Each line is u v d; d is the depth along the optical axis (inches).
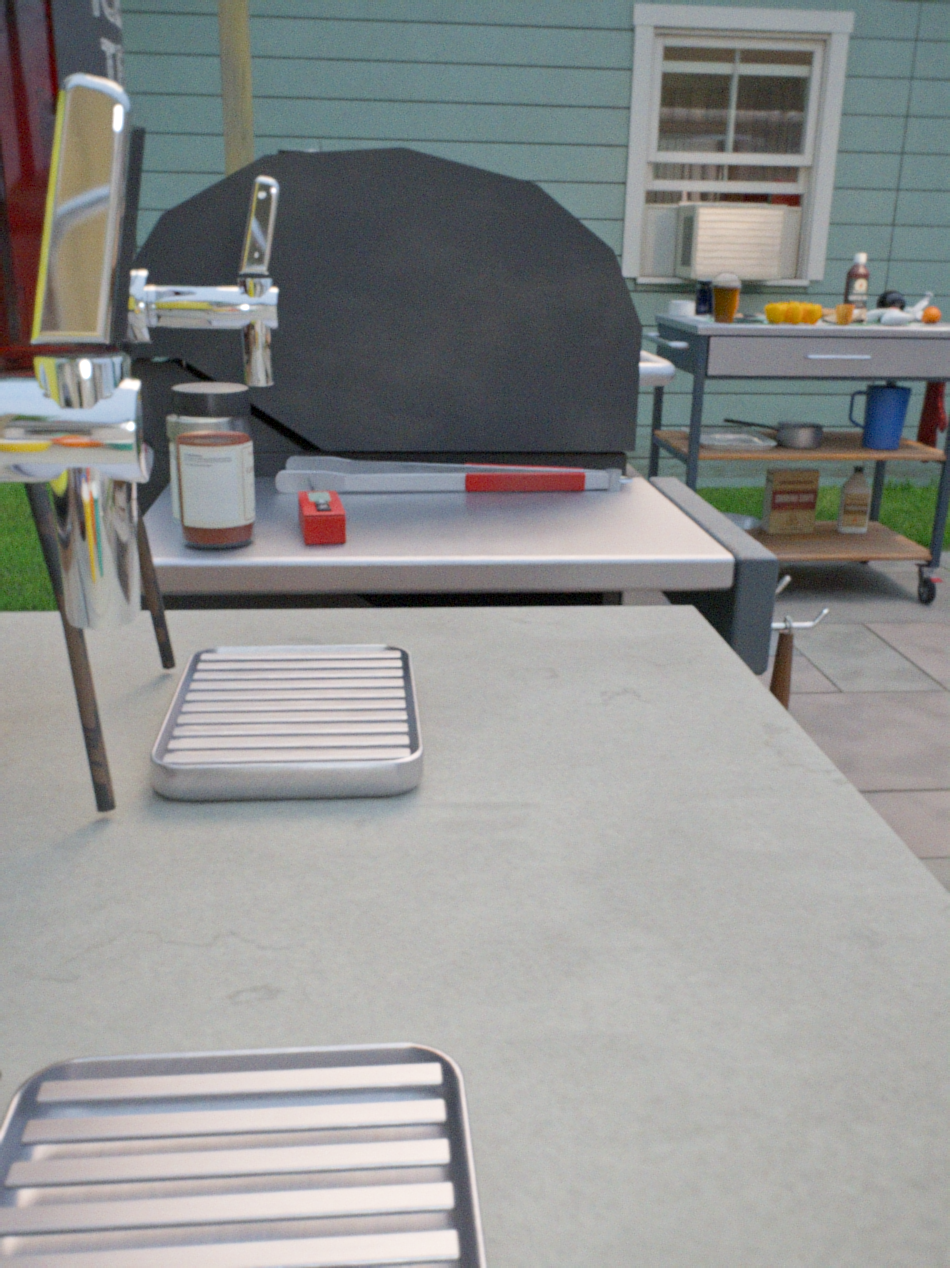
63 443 7.18
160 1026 13.97
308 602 50.42
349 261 45.62
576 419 48.40
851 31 201.57
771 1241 11.13
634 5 197.21
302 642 27.13
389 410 47.59
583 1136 12.39
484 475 45.82
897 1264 10.91
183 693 22.76
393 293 46.15
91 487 7.34
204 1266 9.93
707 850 18.24
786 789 20.32
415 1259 10.06
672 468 224.08
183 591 36.35
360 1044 12.64
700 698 24.28
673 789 20.24
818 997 14.75
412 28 195.93
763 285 214.67
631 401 48.37
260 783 19.29
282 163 44.28
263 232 19.06
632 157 204.94
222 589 36.36
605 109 202.69
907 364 146.09
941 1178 11.93
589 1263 10.86
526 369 47.56
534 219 45.75
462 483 45.98
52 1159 11.79
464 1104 11.79
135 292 18.98
